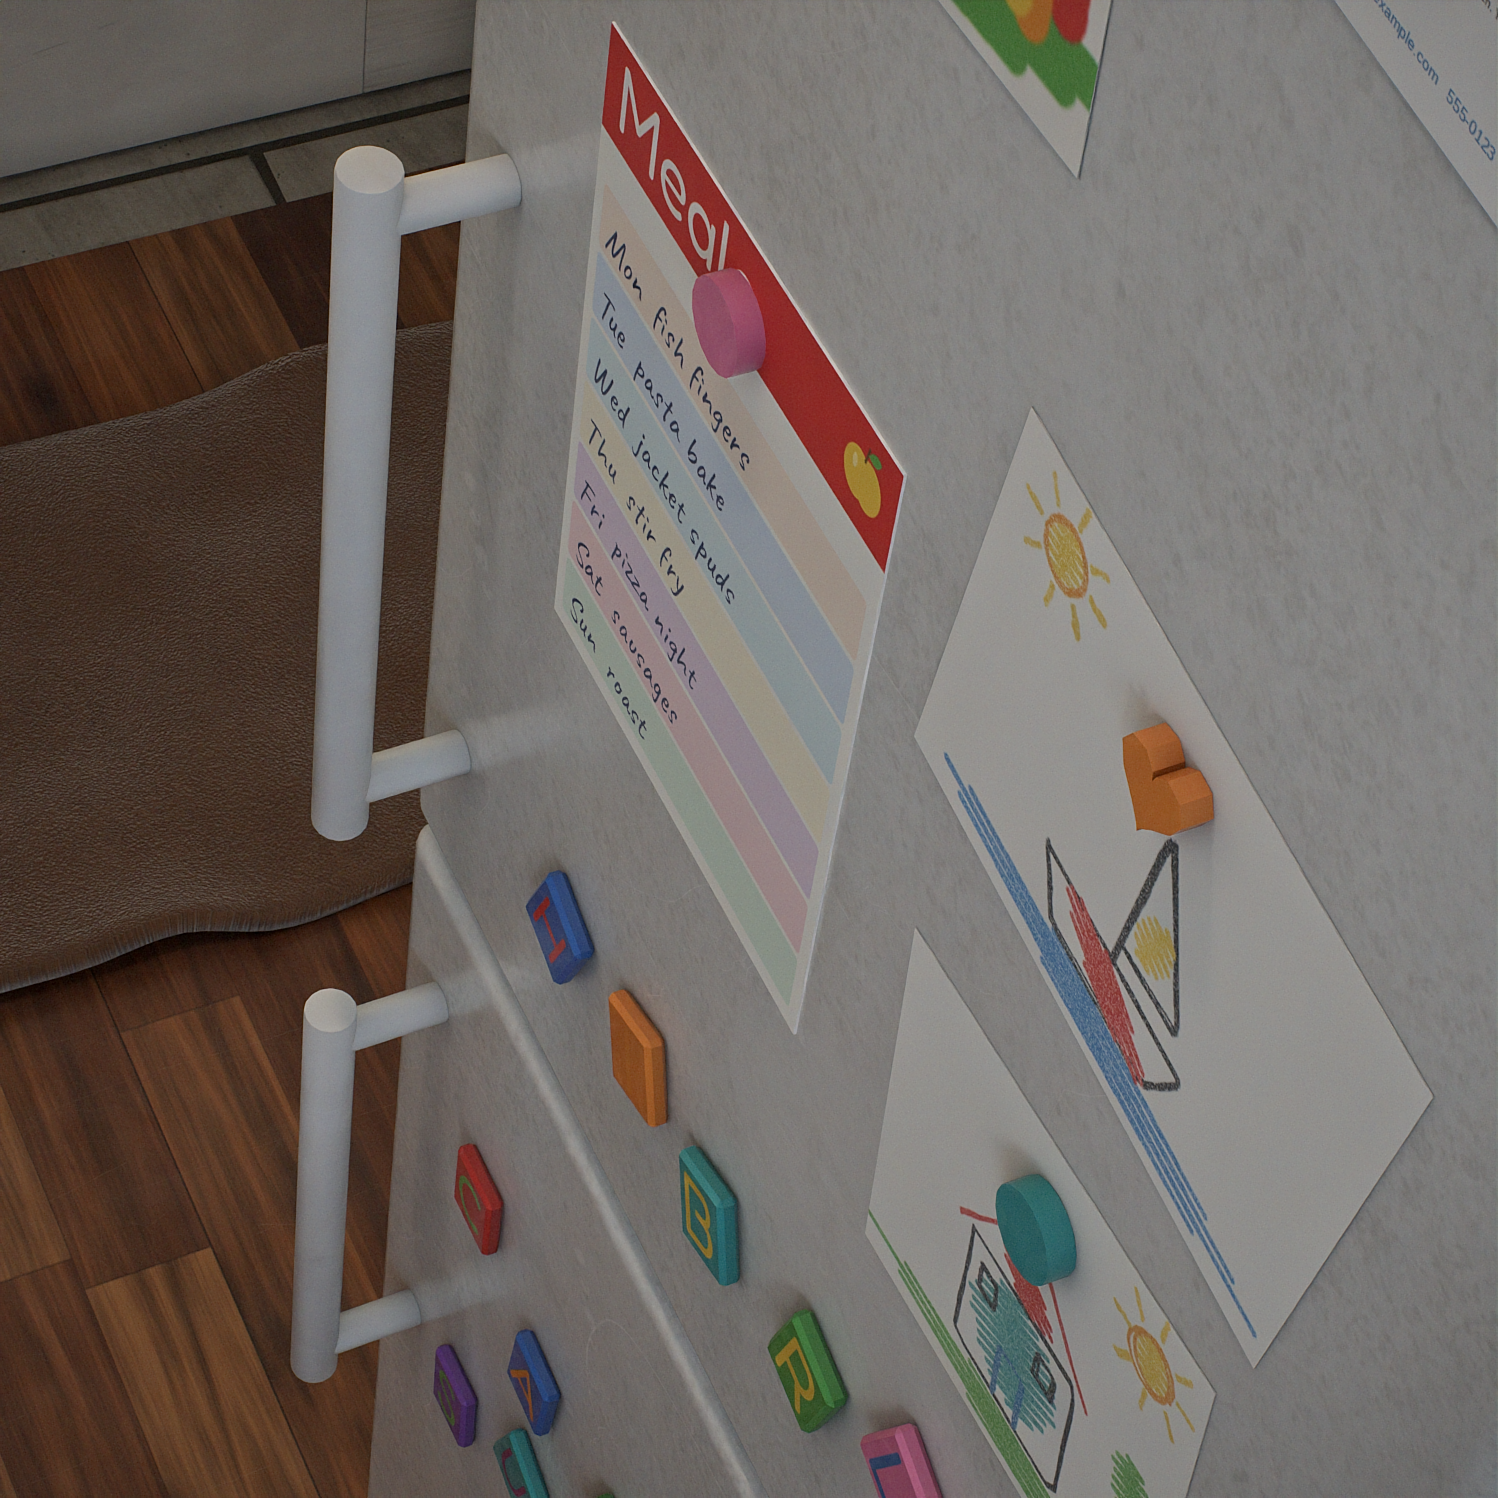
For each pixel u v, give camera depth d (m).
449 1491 1.854
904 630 1.054
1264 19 0.794
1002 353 0.950
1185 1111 0.974
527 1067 1.524
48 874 2.340
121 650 2.460
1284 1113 0.924
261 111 2.773
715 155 1.083
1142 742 0.917
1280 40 0.791
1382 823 0.842
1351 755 0.846
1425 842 0.828
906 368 1.005
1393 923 0.850
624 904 1.349
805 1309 1.284
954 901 1.075
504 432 1.325
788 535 1.110
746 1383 1.375
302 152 2.777
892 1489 1.236
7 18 2.603
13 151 2.697
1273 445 0.840
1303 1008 0.899
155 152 2.759
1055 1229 1.060
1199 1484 1.033
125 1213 2.226
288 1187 2.248
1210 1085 0.956
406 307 2.692
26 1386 2.152
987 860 1.044
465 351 1.340
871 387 1.029
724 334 1.088
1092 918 0.993
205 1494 2.124
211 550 2.511
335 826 1.465
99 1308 2.186
